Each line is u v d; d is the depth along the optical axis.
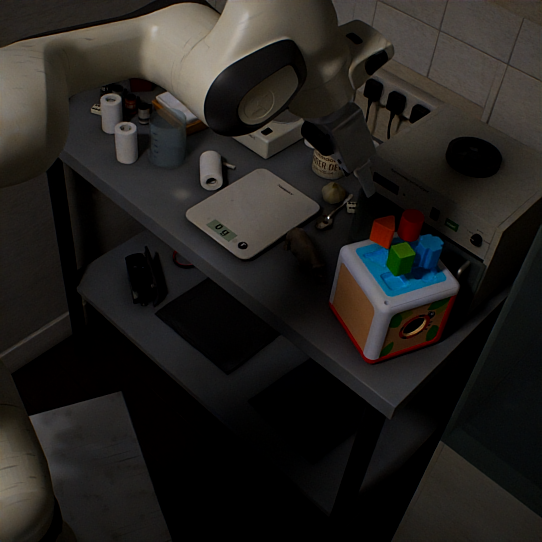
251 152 1.605
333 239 1.441
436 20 1.428
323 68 0.757
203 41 0.707
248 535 1.894
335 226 1.468
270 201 1.473
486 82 1.419
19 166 0.585
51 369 2.184
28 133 0.574
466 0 1.362
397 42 1.516
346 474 1.465
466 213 1.222
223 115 0.703
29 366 2.183
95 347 2.256
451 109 1.419
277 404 1.820
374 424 1.314
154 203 1.461
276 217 1.442
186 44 0.716
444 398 1.860
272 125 1.596
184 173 1.534
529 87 1.362
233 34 0.686
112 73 0.737
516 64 1.357
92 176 1.517
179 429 2.090
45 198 1.892
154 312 1.990
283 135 1.586
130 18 0.742
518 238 1.301
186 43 0.716
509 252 1.308
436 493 1.564
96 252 2.170
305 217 1.450
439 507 1.582
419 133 1.353
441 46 1.449
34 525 0.755
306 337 1.266
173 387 2.185
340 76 0.775
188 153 1.581
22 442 0.777
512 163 1.318
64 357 2.218
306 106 0.795
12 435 0.775
